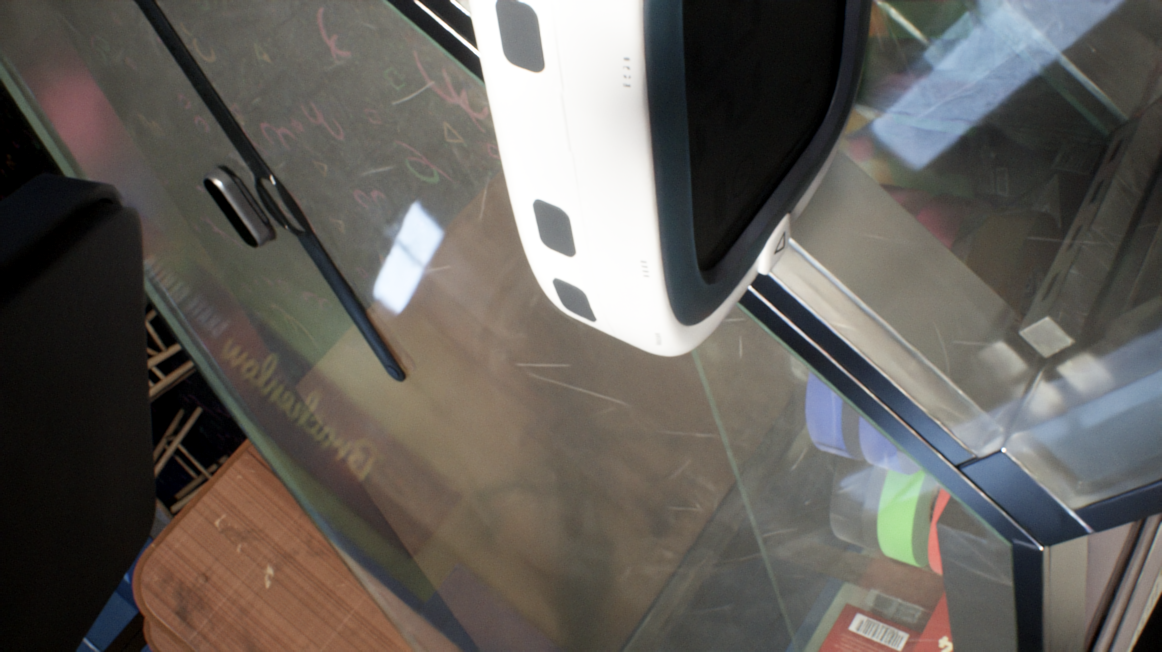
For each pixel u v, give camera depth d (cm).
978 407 36.3
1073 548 42.7
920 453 38.7
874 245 37.1
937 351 36.5
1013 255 56.3
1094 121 42.7
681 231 21.6
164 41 49.7
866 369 37.1
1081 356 35.5
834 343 37.2
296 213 53.7
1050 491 35.9
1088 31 43.0
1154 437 32.2
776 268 36.8
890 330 36.2
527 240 23.4
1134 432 32.6
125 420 8.3
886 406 38.1
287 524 147.8
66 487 7.4
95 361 7.6
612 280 22.6
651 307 22.7
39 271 6.7
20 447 6.7
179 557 141.6
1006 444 35.9
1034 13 42.1
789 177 26.1
